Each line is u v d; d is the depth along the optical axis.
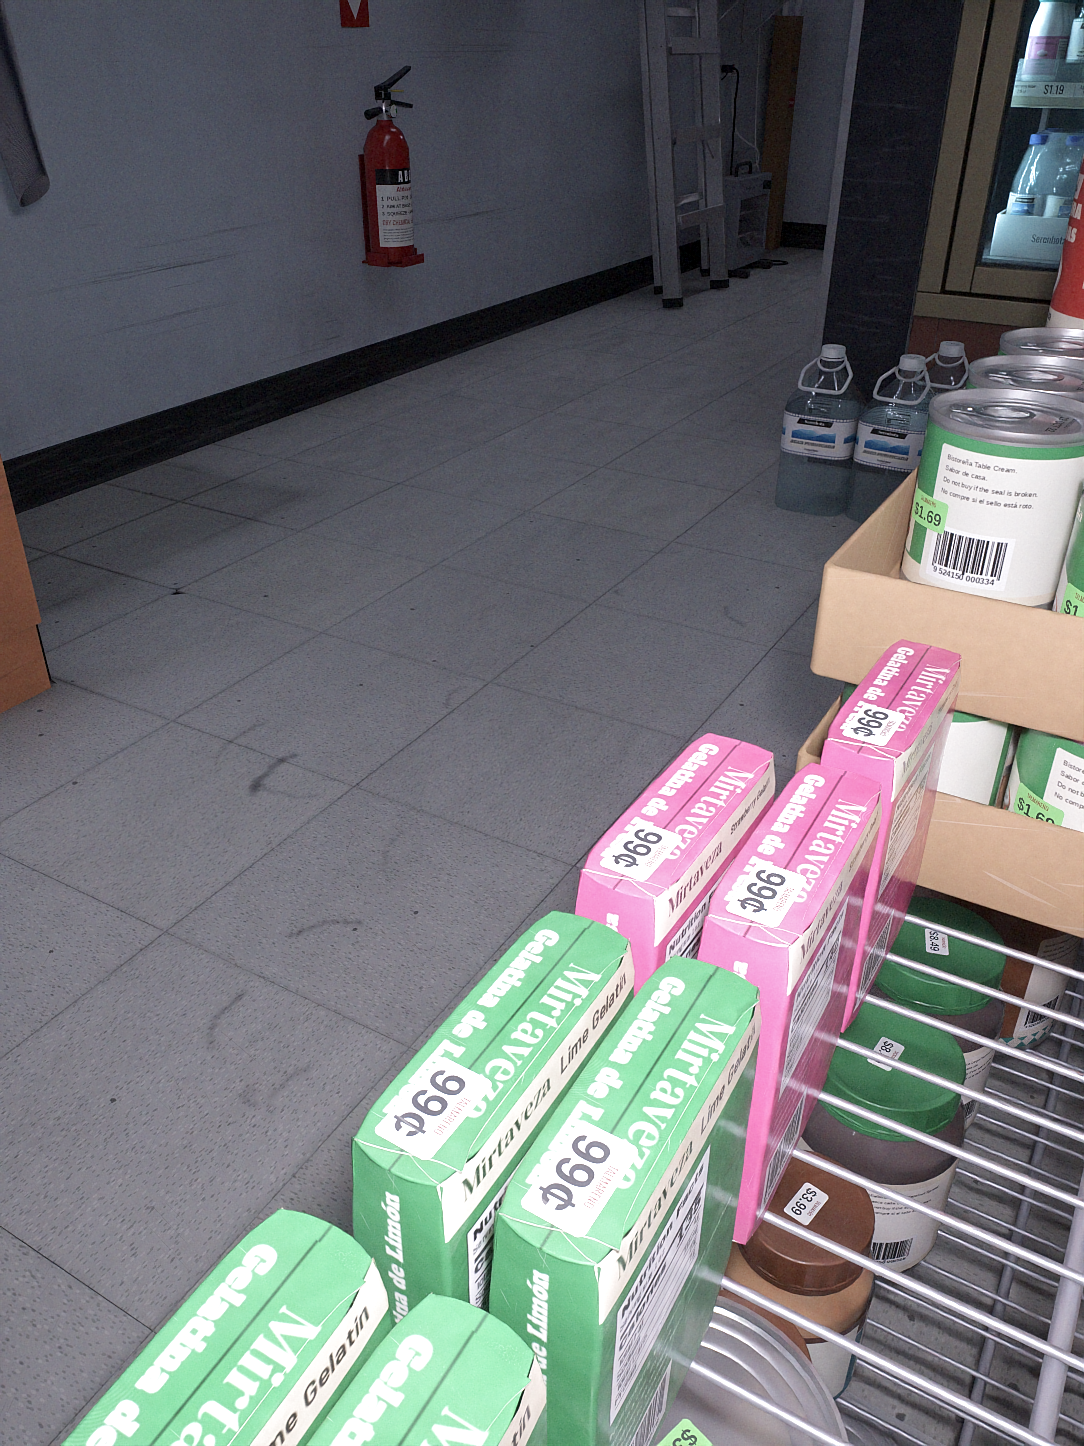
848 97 2.107
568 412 2.776
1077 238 0.706
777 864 0.287
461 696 1.577
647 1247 0.212
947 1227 0.875
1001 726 0.434
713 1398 0.368
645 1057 0.233
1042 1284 0.835
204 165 2.347
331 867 1.251
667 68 3.513
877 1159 0.601
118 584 1.894
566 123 3.469
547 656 1.680
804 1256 0.534
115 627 1.756
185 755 1.444
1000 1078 1.000
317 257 2.699
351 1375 0.194
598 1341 0.202
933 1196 0.619
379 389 2.950
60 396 2.196
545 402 2.851
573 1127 0.218
